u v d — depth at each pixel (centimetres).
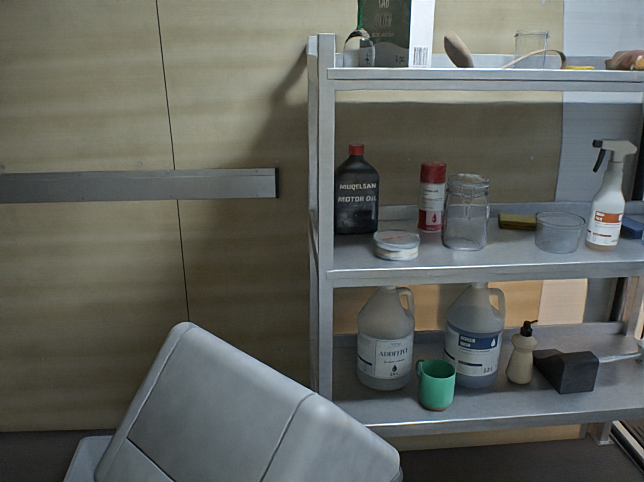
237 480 67.8
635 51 106.5
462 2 142.5
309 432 66.0
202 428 74.3
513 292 180.1
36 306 168.0
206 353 80.2
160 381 82.5
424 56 109.6
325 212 105.5
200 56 143.6
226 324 175.5
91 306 169.5
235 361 77.1
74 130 149.8
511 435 178.4
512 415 127.2
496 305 181.3
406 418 129.5
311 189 140.8
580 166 166.3
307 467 65.6
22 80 142.4
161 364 84.0
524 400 135.8
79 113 147.8
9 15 134.8
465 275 112.9
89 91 145.3
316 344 157.1
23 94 144.1
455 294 178.5
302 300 174.7
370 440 76.5
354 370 148.8
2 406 179.6
